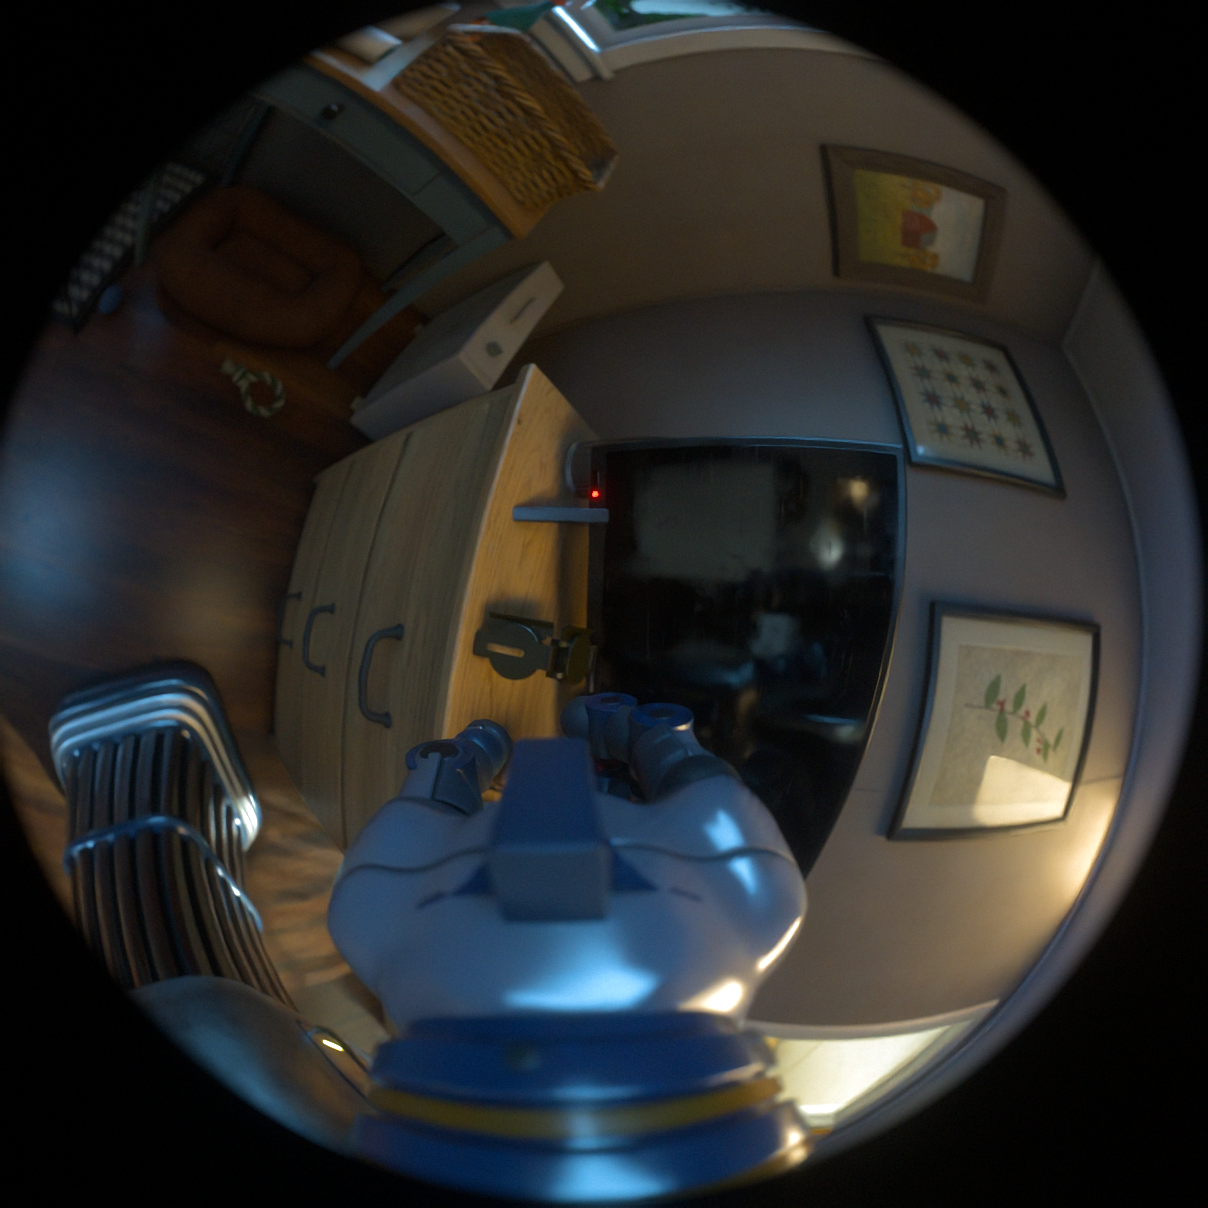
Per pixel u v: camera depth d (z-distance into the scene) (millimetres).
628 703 133
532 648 311
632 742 114
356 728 396
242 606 596
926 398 436
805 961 343
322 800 437
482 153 201
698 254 604
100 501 199
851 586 262
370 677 393
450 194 261
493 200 274
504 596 357
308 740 484
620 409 787
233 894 194
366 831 55
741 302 685
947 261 255
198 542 472
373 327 554
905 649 430
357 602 445
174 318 216
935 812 326
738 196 392
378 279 698
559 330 981
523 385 343
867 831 387
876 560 247
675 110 192
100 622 225
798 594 288
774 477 285
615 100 184
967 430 385
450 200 273
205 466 453
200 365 350
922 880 293
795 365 597
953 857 274
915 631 425
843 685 273
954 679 367
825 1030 215
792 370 599
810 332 585
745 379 649
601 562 385
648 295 790
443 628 337
